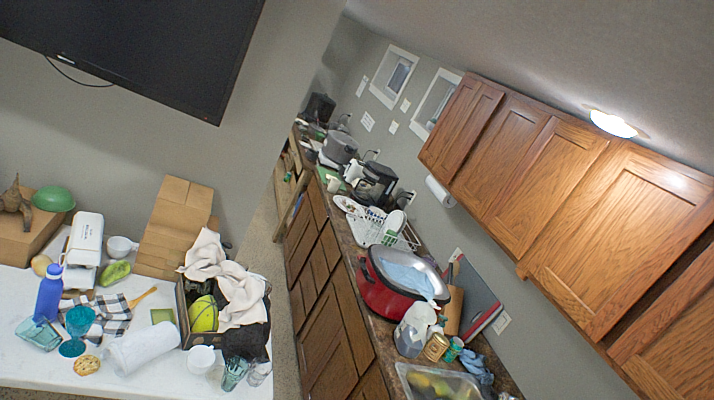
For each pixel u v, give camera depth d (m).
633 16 0.407
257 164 1.850
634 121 1.006
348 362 1.940
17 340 1.202
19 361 1.155
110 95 1.561
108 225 1.826
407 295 1.812
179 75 1.254
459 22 0.993
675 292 1.086
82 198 1.736
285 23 1.582
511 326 1.907
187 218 1.625
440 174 2.250
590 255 1.333
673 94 0.596
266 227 3.942
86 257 1.393
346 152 3.493
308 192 3.348
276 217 4.214
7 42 1.400
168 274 1.682
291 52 1.641
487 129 2.032
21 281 1.374
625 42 0.492
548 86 1.239
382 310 1.856
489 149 1.957
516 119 1.850
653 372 1.077
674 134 0.889
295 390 2.443
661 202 1.184
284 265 3.532
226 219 1.954
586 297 1.299
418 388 1.749
